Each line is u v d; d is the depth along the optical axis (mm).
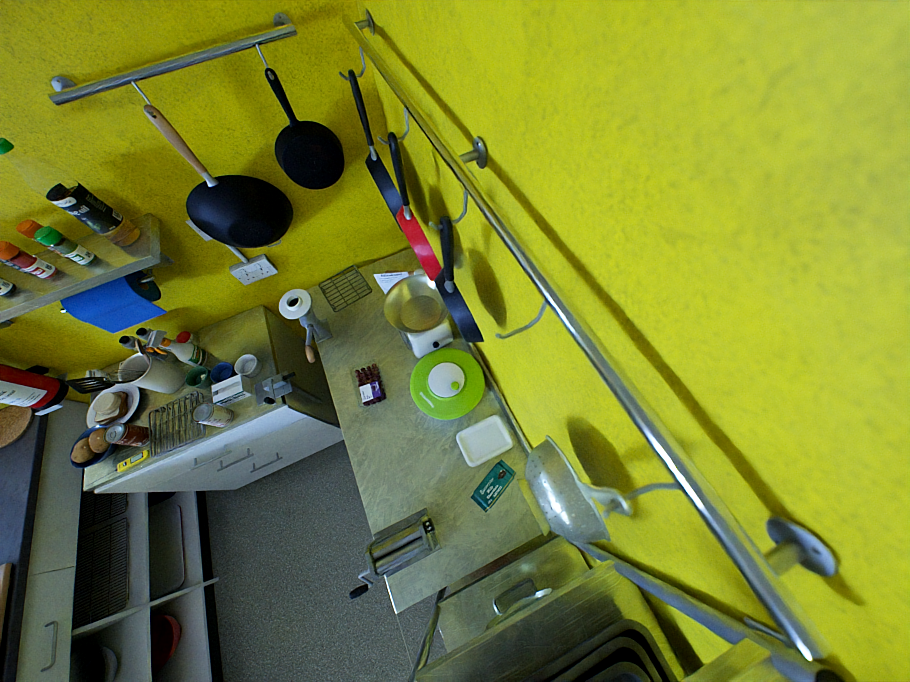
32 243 838
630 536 537
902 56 110
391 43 619
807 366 182
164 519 1721
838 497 195
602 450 499
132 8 597
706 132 181
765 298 188
